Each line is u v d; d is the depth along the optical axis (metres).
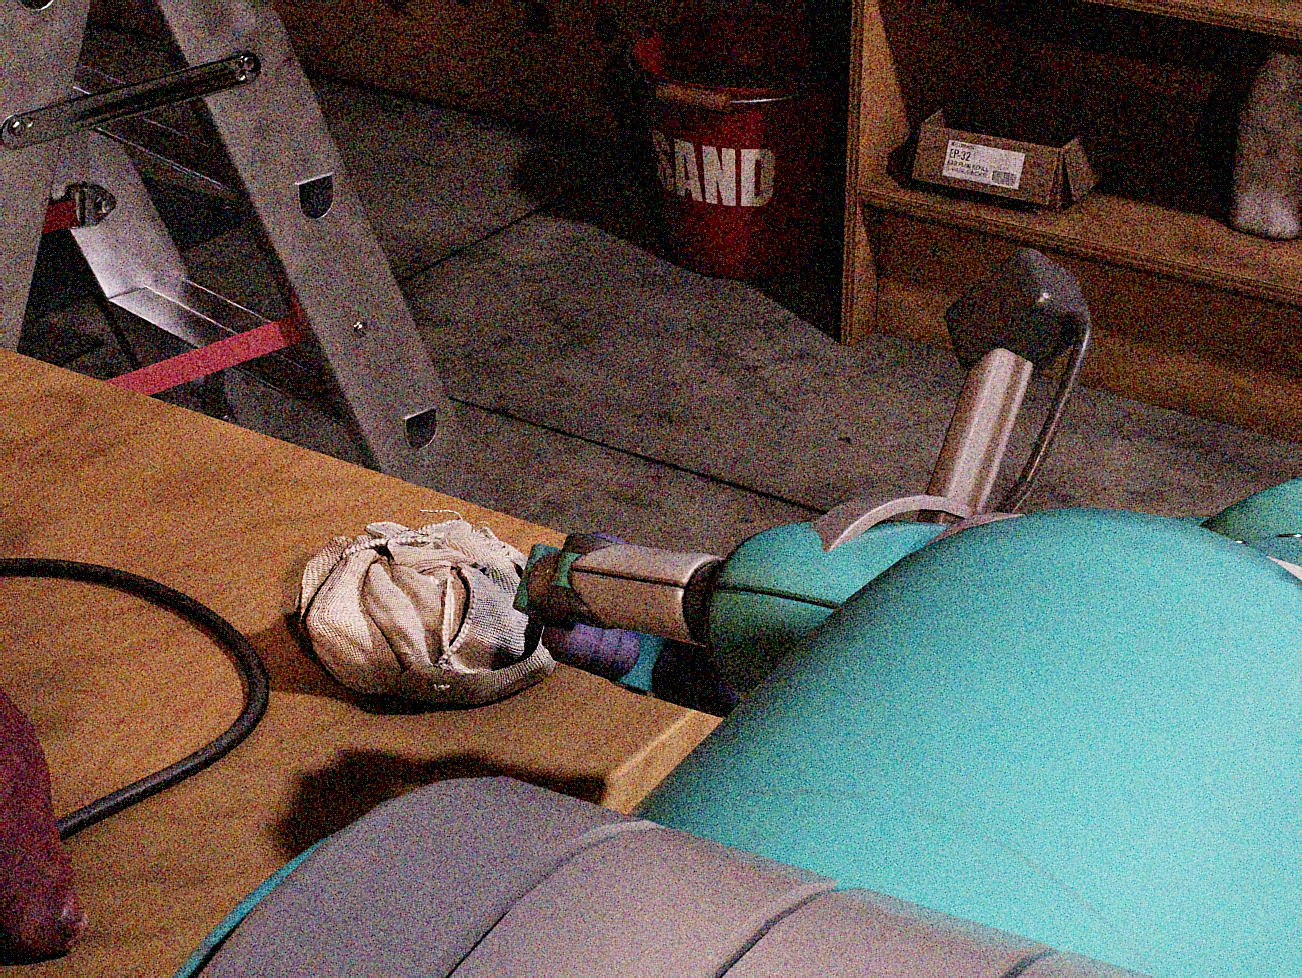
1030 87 3.152
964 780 0.209
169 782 0.644
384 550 0.686
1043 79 3.137
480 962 0.175
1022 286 0.532
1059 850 0.203
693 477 2.704
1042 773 0.211
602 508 2.646
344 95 3.777
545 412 2.844
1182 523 0.255
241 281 3.173
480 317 3.071
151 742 0.664
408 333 2.157
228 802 0.640
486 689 0.672
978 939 0.184
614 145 3.579
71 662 0.699
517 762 0.655
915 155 2.903
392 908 0.181
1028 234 2.789
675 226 3.167
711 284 3.152
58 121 1.845
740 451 2.756
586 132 3.582
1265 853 0.215
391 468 2.198
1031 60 3.136
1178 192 2.871
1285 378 2.738
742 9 3.349
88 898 0.606
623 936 0.177
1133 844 0.207
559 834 0.192
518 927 0.178
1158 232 2.768
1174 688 0.226
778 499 2.665
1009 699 0.221
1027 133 2.937
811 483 2.690
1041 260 0.537
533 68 3.590
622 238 3.284
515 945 0.177
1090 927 0.197
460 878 0.184
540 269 3.198
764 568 0.513
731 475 2.708
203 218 3.336
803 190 3.102
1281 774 0.223
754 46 3.255
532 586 0.583
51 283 3.153
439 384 2.202
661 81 3.046
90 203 2.359
